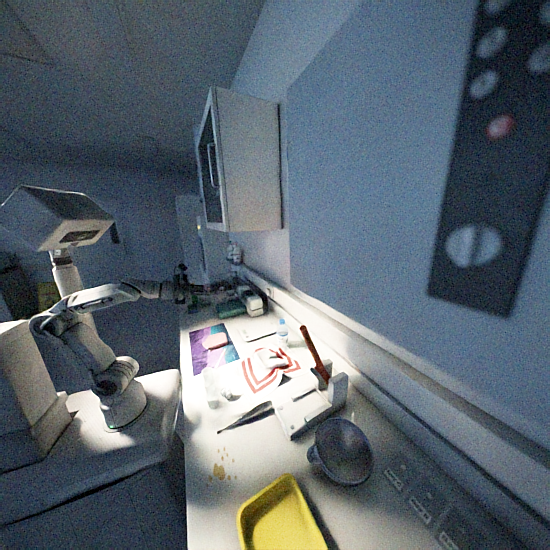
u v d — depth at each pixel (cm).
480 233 18.1
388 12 23.4
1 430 47.5
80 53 116.3
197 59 123.3
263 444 56.3
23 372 49.2
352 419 62.4
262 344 101.0
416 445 54.9
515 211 16.6
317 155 38.0
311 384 76.0
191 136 235.5
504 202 17.1
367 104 27.5
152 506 60.9
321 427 55.2
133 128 211.0
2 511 46.5
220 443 56.9
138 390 61.3
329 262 39.6
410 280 25.8
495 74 16.2
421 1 20.5
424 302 24.7
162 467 62.8
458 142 19.2
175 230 417.9
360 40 27.0
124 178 359.9
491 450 37.9
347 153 31.7
